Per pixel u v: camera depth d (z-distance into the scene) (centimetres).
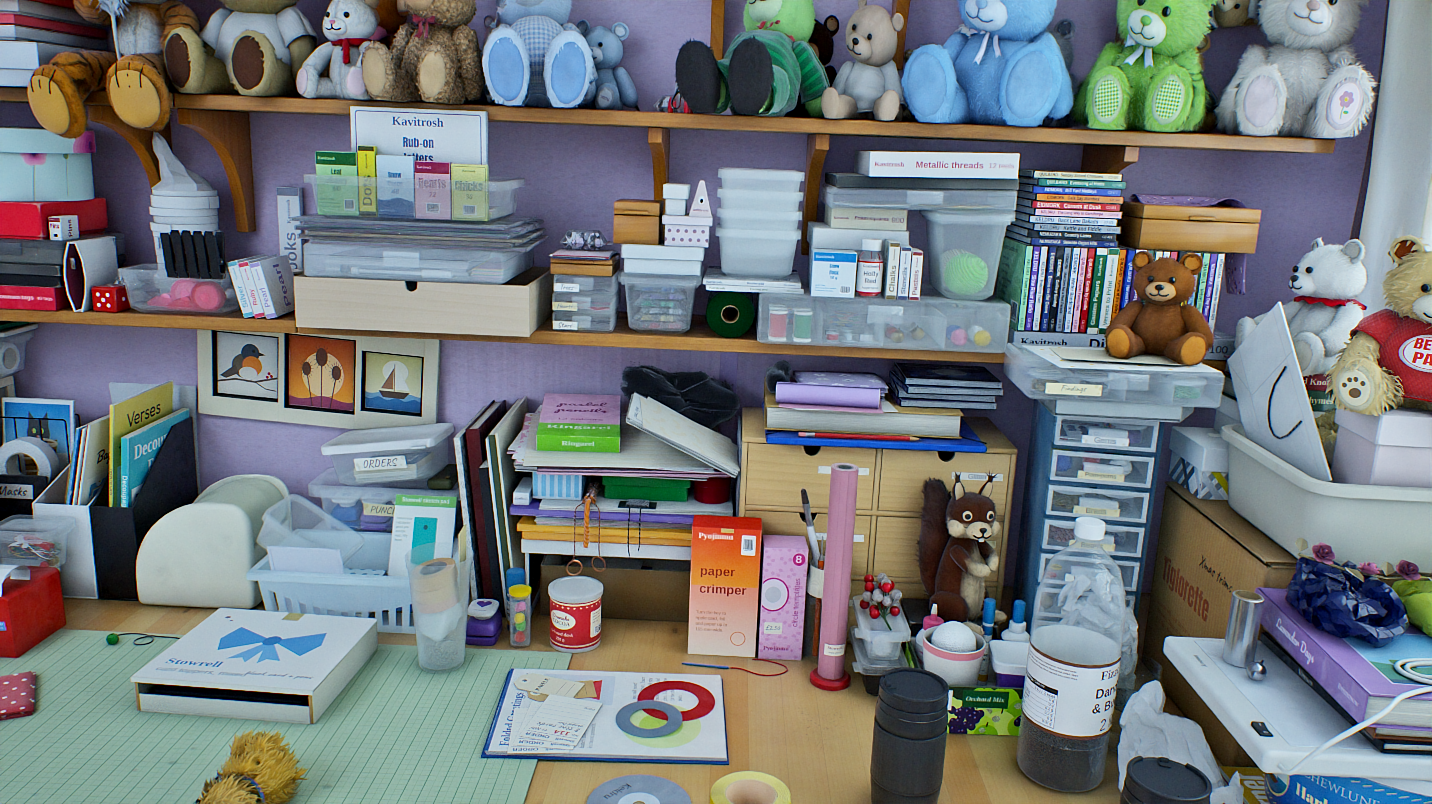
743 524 154.3
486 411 174.6
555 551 161.9
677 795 123.0
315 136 172.7
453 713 138.2
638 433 168.2
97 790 119.5
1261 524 132.6
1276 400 135.0
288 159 173.6
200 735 131.0
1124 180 171.2
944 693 115.8
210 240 152.8
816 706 144.1
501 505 161.7
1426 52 142.2
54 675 143.7
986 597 152.5
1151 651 157.0
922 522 153.1
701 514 159.3
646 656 156.1
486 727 135.3
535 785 124.1
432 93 142.8
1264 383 138.1
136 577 164.7
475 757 128.7
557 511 159.3
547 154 172.5
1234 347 154.6
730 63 138.6
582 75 140.2
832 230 155.4
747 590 154.7
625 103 163.4
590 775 126.5
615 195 173.7
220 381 181.0
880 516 157.9
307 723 134.4
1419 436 117.8
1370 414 117.2
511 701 140.3
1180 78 138.3
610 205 174.1
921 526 153.5
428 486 172.5
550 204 174.3
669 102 153.7
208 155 173.8
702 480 159.6
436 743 131.3
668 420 159.9
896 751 115.8
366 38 150.6
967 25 149.4
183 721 133.9
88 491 166.2
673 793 123.4
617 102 159.7
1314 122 143.2
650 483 161.9
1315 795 109.8
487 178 149.2
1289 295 174.8
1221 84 167.6
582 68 139.8
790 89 148.0
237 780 111.9
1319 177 170.4
